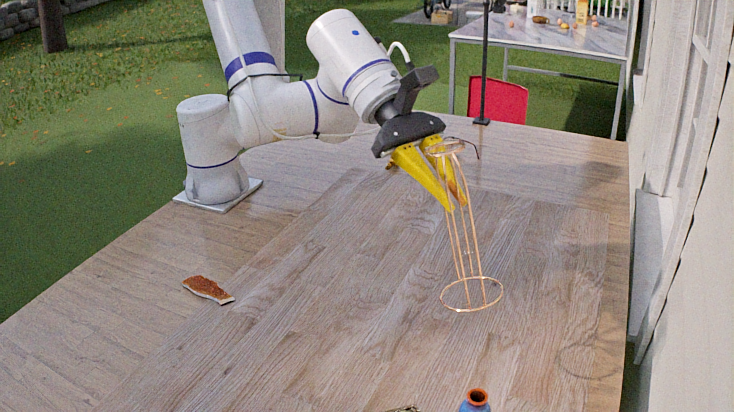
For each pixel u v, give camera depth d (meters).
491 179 1.593
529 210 1.420
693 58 1.475
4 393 0.869
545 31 3.799
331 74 0.852
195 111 1.372
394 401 0.876
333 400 0.883
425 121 0.825
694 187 0.868
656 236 1.523
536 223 1.360
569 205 1.438
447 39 7.616
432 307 1.090
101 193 3.601
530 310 1.063
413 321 1.055
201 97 1.469
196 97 1.473
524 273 1.175
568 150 1.772
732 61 0.706
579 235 1.300
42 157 4.318
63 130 4.930
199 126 1.391
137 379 0.925
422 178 0.786
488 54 6.740
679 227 0.923
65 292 1.162
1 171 4.113
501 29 3.832
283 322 1.066
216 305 1.118
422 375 0.926
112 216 3.295
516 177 1.600
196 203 1.503
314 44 0.860
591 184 1.545
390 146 0.784
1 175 4.033
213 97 1.460
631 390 1.124
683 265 0.895
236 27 0.923
